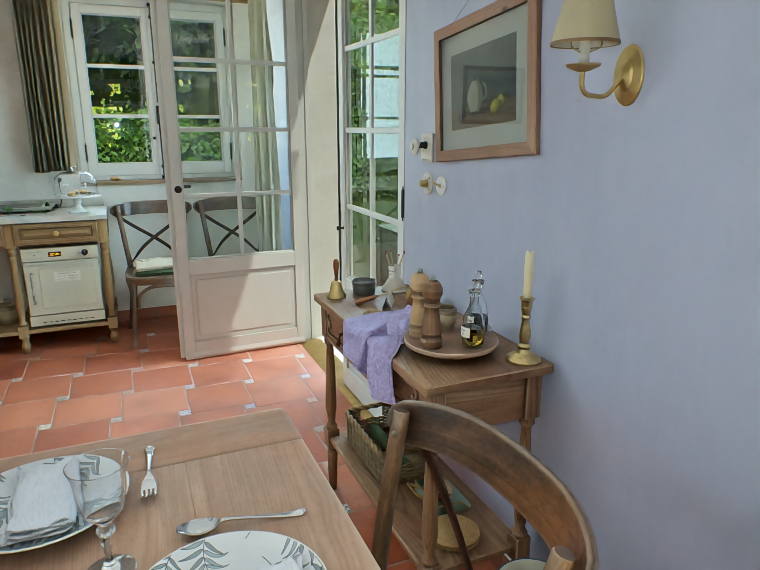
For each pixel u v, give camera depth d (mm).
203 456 1171
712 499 1176
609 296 1377
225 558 881
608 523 1454
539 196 1573
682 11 1131
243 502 1028
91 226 3746
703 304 1152
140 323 4384
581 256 1449
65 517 935
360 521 2187
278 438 1239
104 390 3269
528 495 937
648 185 1244
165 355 3771
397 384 1630
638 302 1299
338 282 2141
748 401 1086
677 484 1251
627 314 1332
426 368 1523
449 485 1898
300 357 3742
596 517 1492
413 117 2191
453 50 1879
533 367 1533
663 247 1224
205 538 902
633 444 1354
